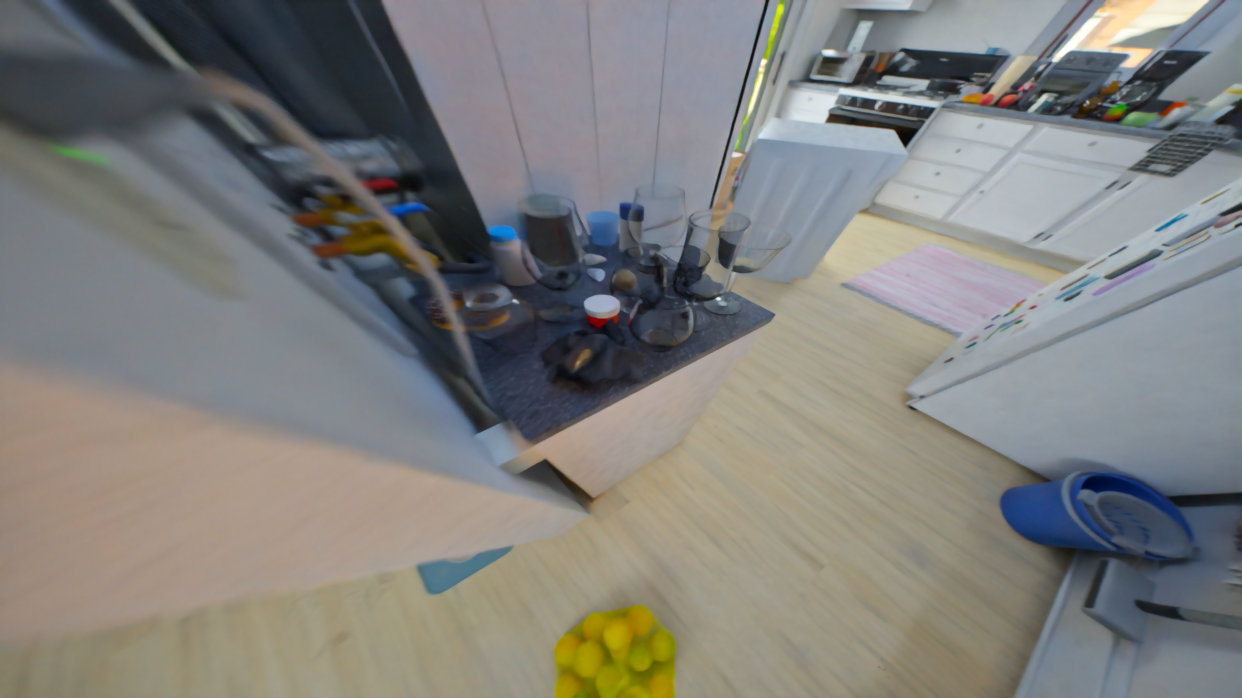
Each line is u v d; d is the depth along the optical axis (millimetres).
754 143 1630
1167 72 1650
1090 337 855
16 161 88
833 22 2468
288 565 171
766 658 831
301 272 253
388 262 451
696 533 1028
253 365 118
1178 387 802
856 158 1366
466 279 540
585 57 434
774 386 1462
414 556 290
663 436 867
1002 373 1055
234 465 100
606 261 597
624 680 705
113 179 119
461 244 817
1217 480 860
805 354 1613
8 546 81
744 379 1484
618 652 781
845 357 1609
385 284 462
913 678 815
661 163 642
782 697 784
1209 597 755
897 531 1055
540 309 492
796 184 1522
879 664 831
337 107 727
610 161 576
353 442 133
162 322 96
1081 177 1958
